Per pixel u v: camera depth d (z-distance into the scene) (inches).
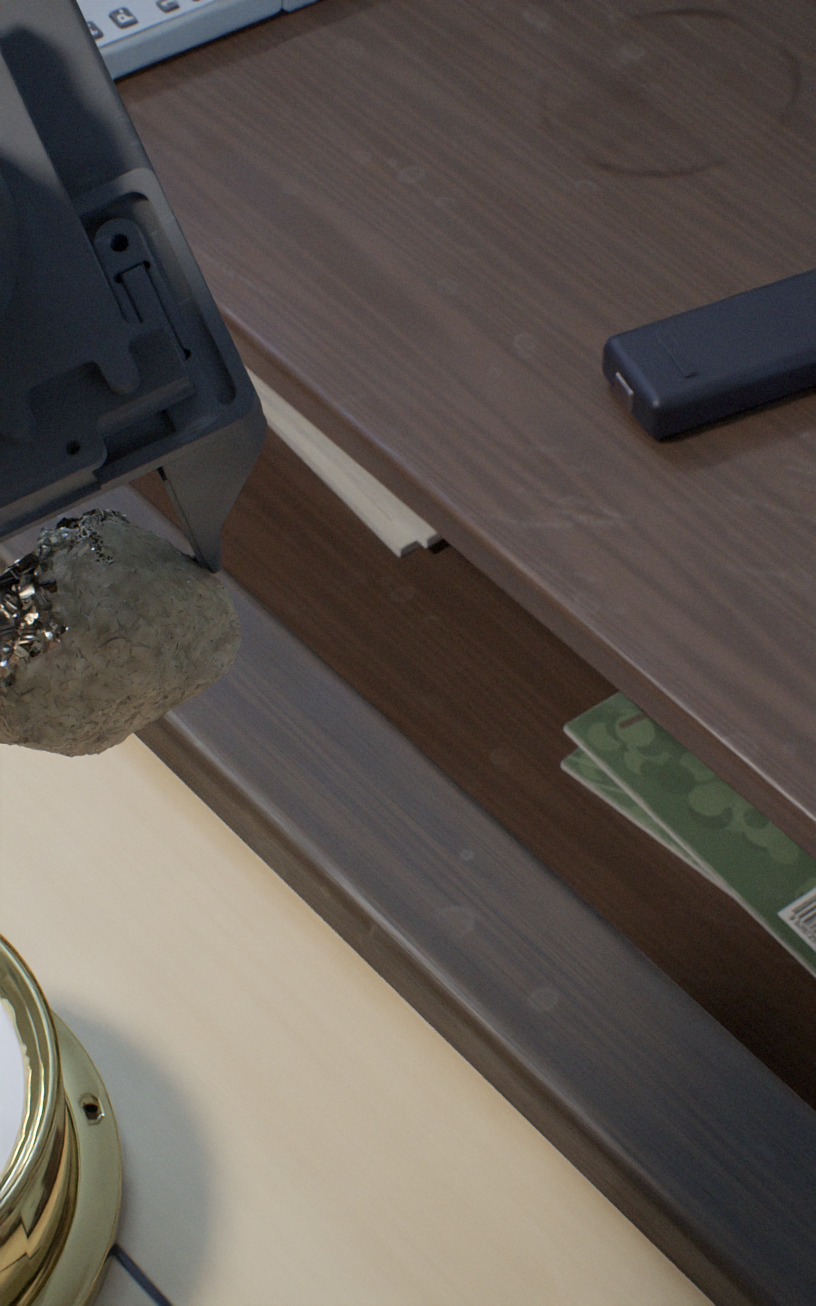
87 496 21.75
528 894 32.26
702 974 57.59
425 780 33.20
